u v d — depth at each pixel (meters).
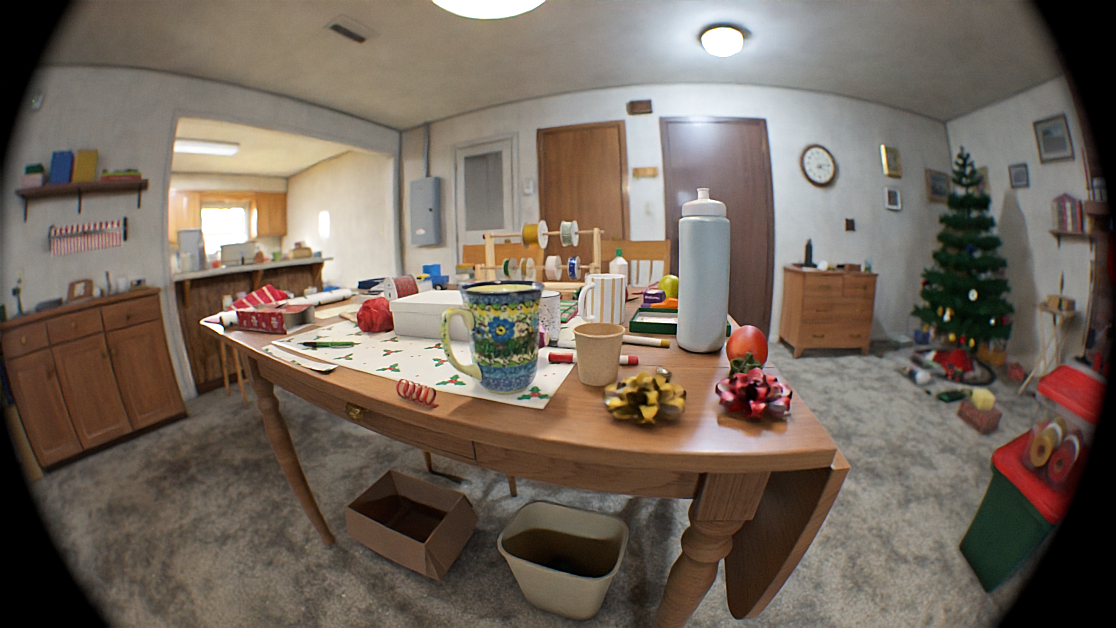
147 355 0.830
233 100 1.465
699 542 0.284
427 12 1.426
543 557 0.691
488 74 2.368
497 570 0.703
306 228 4.337
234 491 0.735
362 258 3.933
